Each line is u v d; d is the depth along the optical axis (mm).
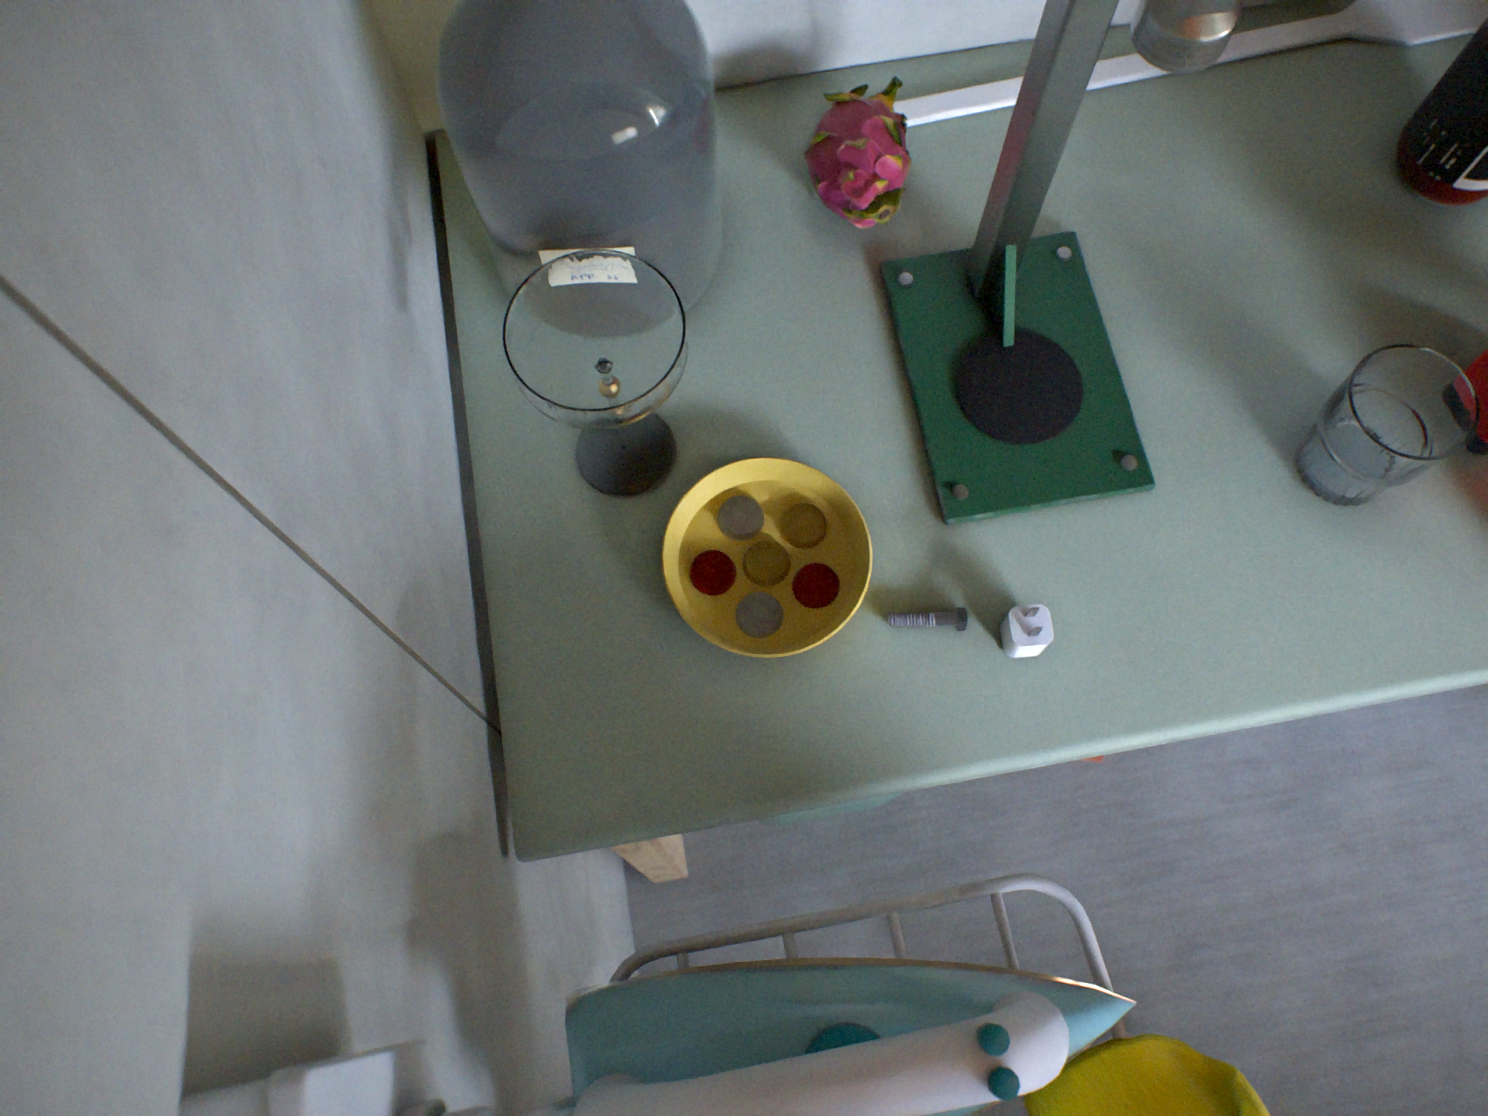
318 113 580
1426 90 886
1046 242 836
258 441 415
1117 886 1430
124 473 310
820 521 765
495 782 734
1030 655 741
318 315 518
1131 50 901
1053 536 770
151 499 323
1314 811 1458
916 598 757
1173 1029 1376
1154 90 888
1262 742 1487
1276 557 764
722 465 790
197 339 375
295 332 480
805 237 848
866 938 1413
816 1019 509
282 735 389
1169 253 841
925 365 804
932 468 780
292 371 467
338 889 418
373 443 576
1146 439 793
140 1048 269
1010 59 899
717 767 722
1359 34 897
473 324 827
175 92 393
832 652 746
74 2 329
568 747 727
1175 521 773
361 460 548
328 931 401
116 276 325
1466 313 822
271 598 401
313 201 543
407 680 563
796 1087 437
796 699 736
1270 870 1435
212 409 378
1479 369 747
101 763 273
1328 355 813
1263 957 1402
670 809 714
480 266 843
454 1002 548
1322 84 889
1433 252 839
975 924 1417
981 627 750
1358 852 1441
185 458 350
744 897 1430
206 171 410
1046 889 598
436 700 615
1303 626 749
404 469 633
